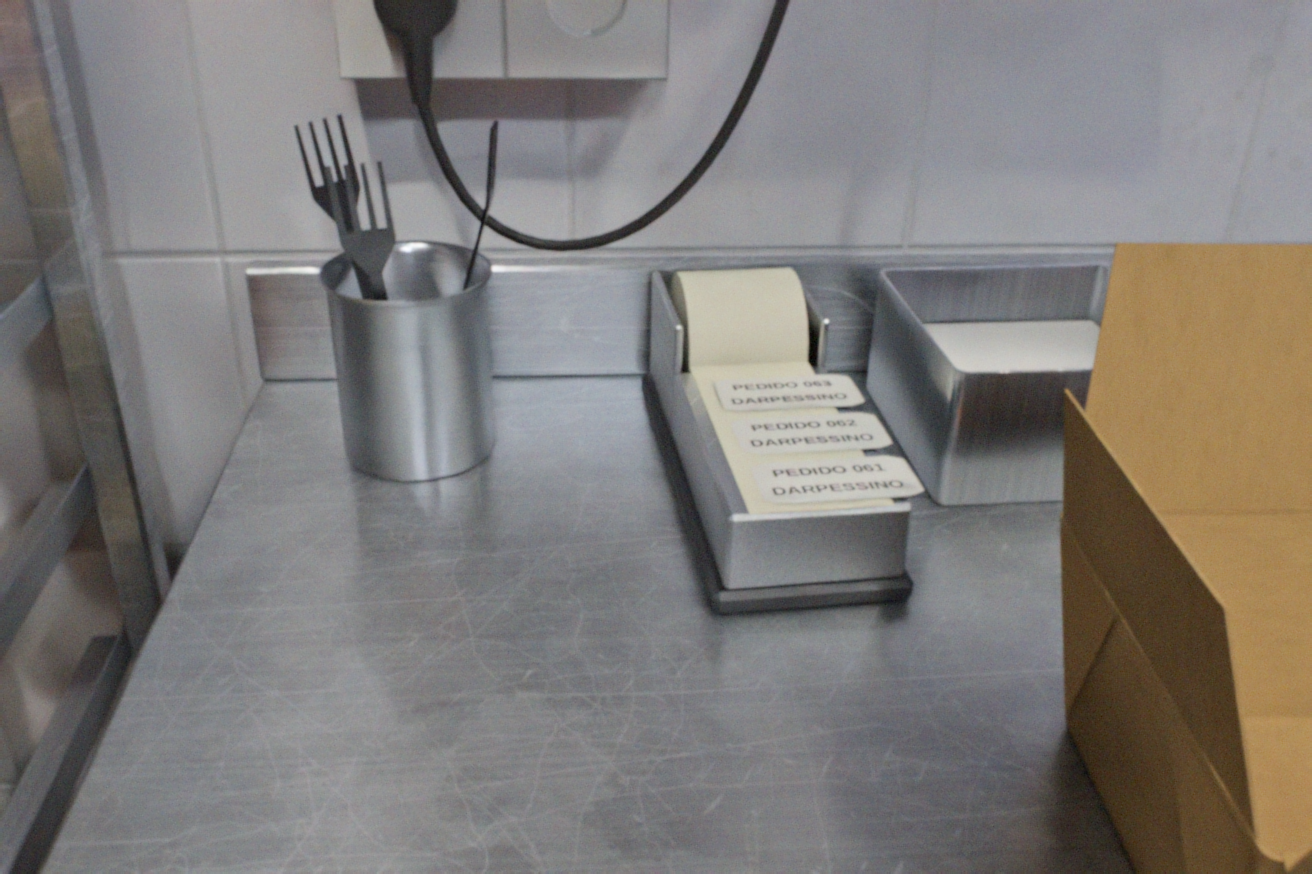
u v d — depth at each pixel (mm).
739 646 503
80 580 792
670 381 629
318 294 685
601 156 682
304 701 468
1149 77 684
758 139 684
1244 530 439
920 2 655
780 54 663
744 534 502
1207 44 677
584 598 530
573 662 492
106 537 710
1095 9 664
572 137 676
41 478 754
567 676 484
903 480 523
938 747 452
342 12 598
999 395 573
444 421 601
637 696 474
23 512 765
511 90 661
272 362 703
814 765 443
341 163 673
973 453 587
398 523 579
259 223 686
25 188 608
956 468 590
